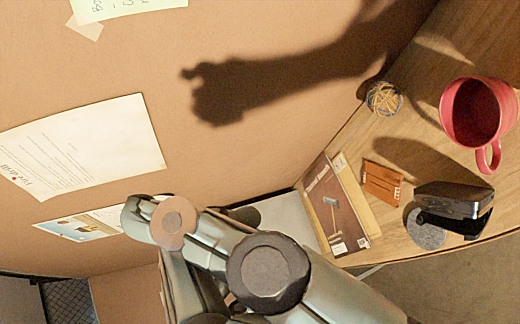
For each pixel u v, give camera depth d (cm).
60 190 37.4
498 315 74.0
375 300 5.2
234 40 24.7
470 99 25.7
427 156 35.7
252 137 46.7
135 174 42.9
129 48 20.6
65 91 21.3
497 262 80.4
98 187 42.4
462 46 24.5
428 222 31.4
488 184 25.4
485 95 23.2
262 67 30.1
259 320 5.6
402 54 35.2
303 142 57.7
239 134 43.9
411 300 144.8
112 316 156.9
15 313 108.7
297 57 30.4
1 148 22.1
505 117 16.8
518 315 60.7
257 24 23.6
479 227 24.0
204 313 6.1
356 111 50.7
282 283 5.8
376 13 26.3
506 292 72.1
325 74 35.7
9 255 59.3
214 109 34.8
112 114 27.1
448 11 24.4
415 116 36.4
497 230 24.2
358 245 58.1
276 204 85.6
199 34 22.4
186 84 28.2
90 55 19.2
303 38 27.5
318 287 5.5
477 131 24.5
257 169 63.6
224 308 6.6
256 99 36.1
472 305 93.5
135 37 19.8
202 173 53.9
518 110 19.1
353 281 5.8
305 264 5.9
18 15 11.7
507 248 75.1
